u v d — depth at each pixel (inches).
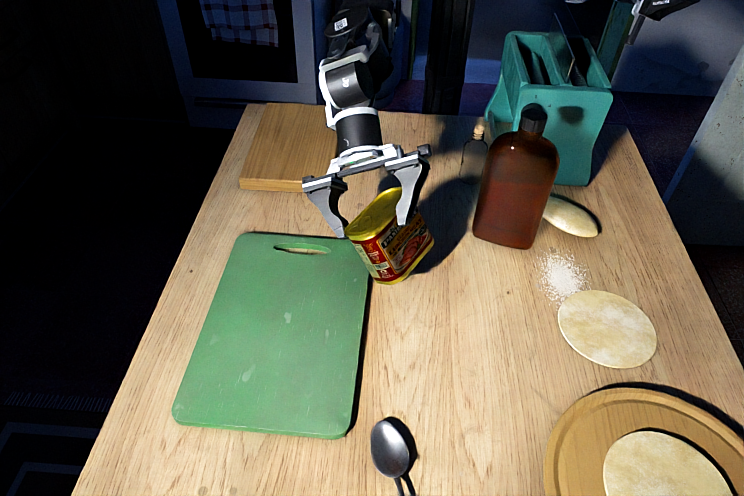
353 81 25.96
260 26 74.29
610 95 31.12
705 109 102.54
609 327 27.50
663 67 102.67
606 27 105.66
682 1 31.08
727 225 72.92
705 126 62.88
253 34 76.25
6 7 72.29
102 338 62.32
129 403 23.97
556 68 32.87
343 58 25.85
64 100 86.11
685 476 21.22
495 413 24.10
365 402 24.31
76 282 68.17
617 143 39.60
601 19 132.80
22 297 66.24
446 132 40.03
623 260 31.10
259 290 28.23
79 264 70.34
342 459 22.45
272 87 83.60
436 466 22.34
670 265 30.91
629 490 20.78
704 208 70.94
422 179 25.73
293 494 21.40
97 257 71.30
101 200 79.40
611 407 23.66
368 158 25.84
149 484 21.52
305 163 35.30
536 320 27.85
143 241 73.62
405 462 22.06
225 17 73.54
